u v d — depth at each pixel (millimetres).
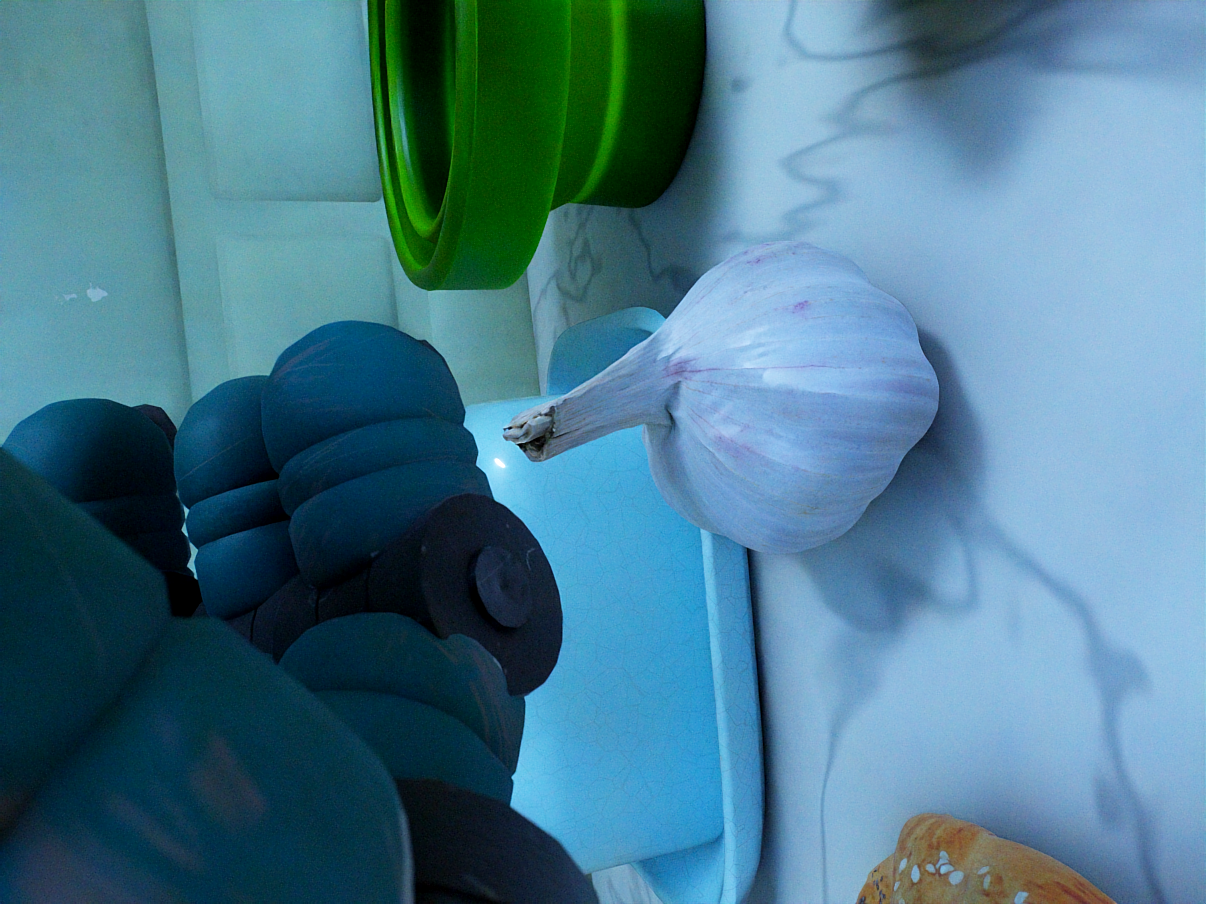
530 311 371
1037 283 134
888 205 162
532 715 206
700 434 146
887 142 161
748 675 214
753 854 217
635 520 214
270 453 62
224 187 329
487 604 57
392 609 54
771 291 144
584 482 210
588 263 300
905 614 168
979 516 149
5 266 303
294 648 54
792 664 206
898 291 162
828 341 136
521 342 368
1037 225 133
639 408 146
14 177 306
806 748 204
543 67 180
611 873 337
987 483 147
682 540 218
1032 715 143
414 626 53
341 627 53
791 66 185
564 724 207
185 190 326
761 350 139
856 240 171
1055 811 141
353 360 60
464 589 56
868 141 166
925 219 154
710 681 221
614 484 213
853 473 141
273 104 338
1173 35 113
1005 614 146
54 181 310
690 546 219
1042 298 133
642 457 216
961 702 157
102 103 317
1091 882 137
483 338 362
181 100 328
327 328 63
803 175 185
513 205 197
